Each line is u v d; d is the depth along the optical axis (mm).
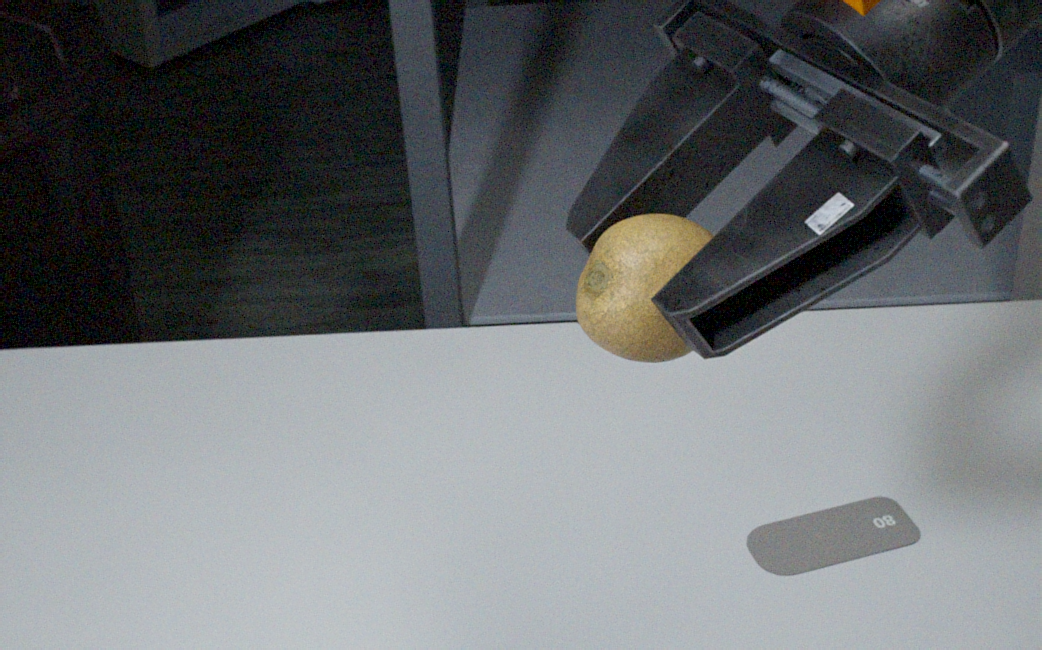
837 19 426
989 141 389
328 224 2666
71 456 885
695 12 495
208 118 3108
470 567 778
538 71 2610
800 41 451
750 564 767
